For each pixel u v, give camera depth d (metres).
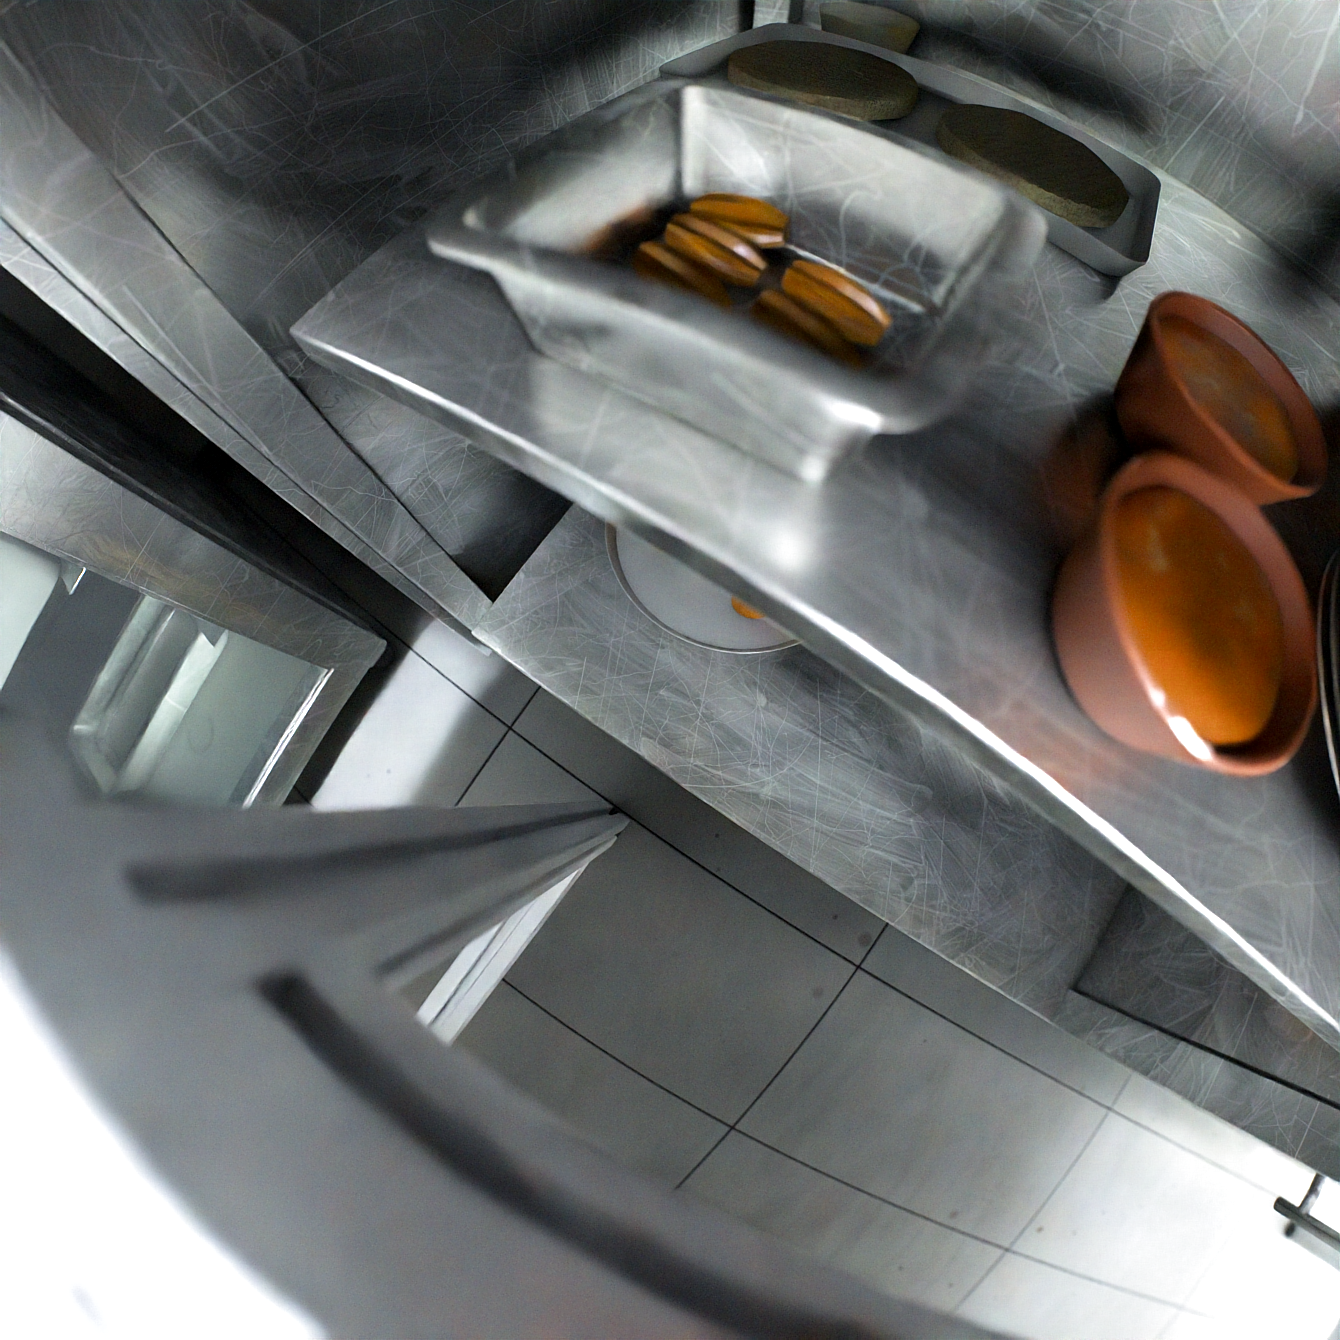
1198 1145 0.526
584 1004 0.657
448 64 0.189
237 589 0.377
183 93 0.111
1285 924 0.128
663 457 0.175
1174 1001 0.336
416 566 0.432
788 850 0.522
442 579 0.478
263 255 0.196
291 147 0.166
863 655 0.161
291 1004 0.073
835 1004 0.644
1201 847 0.139
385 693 0.759
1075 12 0.181
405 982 0.153
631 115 0.143
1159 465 0.123
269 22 0.113
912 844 0.517
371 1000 0.082
